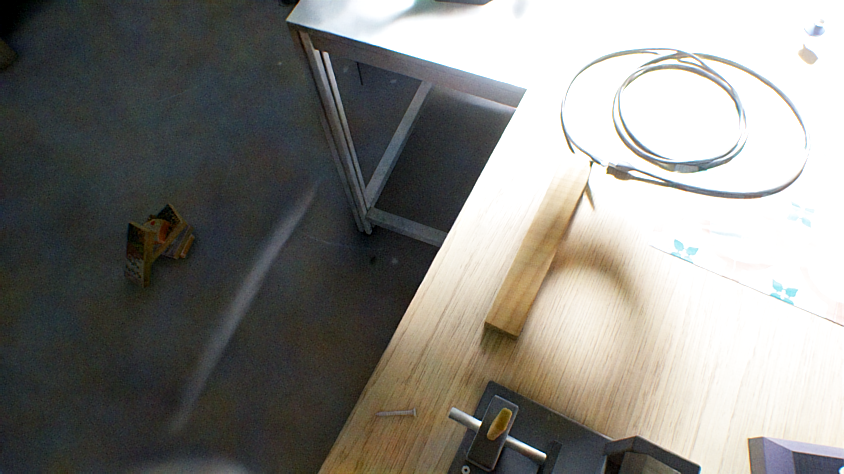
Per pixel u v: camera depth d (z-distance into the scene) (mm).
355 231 1607
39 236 1612
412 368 531
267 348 1452
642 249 585
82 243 1599
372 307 1501
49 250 1590
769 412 508
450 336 545
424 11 865
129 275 1518
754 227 595
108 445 1345
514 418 454
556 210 586
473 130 1767
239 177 1697
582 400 515
